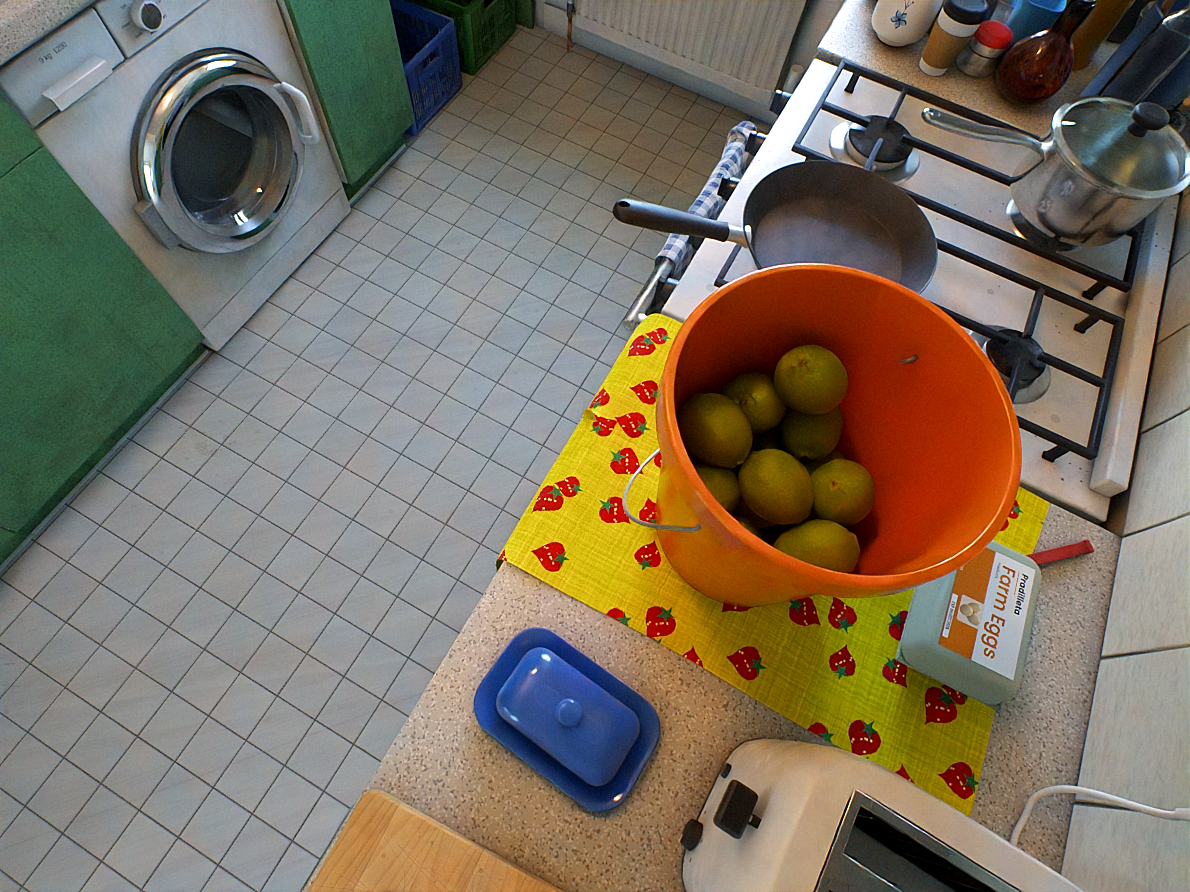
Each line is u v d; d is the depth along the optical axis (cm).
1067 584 71.2
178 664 145.0
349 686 145.4
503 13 227.7
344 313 185.8
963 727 64.3
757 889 42.0
